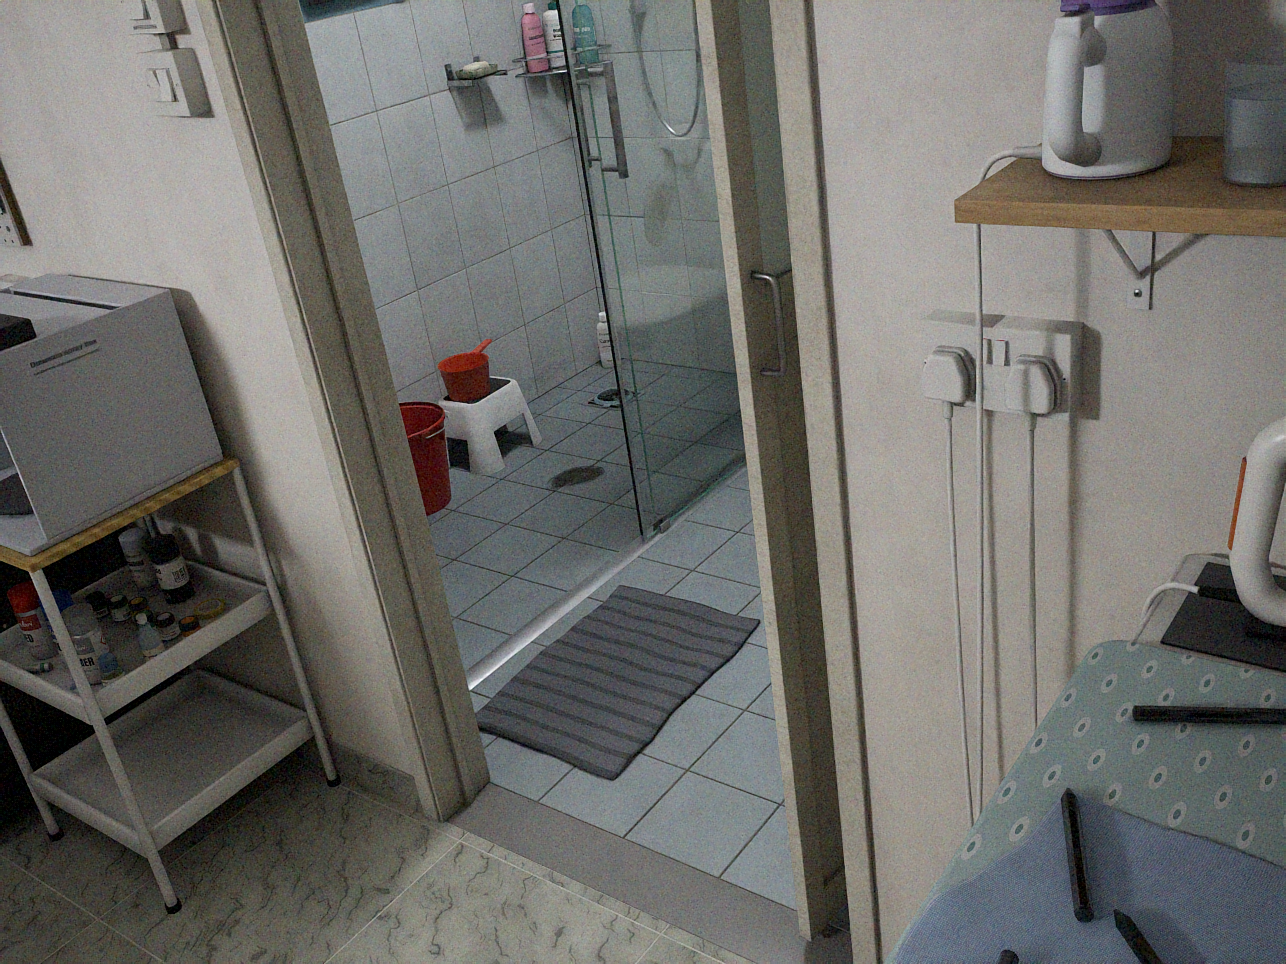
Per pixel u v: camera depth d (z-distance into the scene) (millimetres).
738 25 1333
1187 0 978
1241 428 1099
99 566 2441
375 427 1971
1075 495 1224
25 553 1878
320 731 2358
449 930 2037
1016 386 1144
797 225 1263
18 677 2101
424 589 2133
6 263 2326
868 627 1459
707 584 2887
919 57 1124
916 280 1223
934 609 1390
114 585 2373
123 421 1952
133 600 2256
